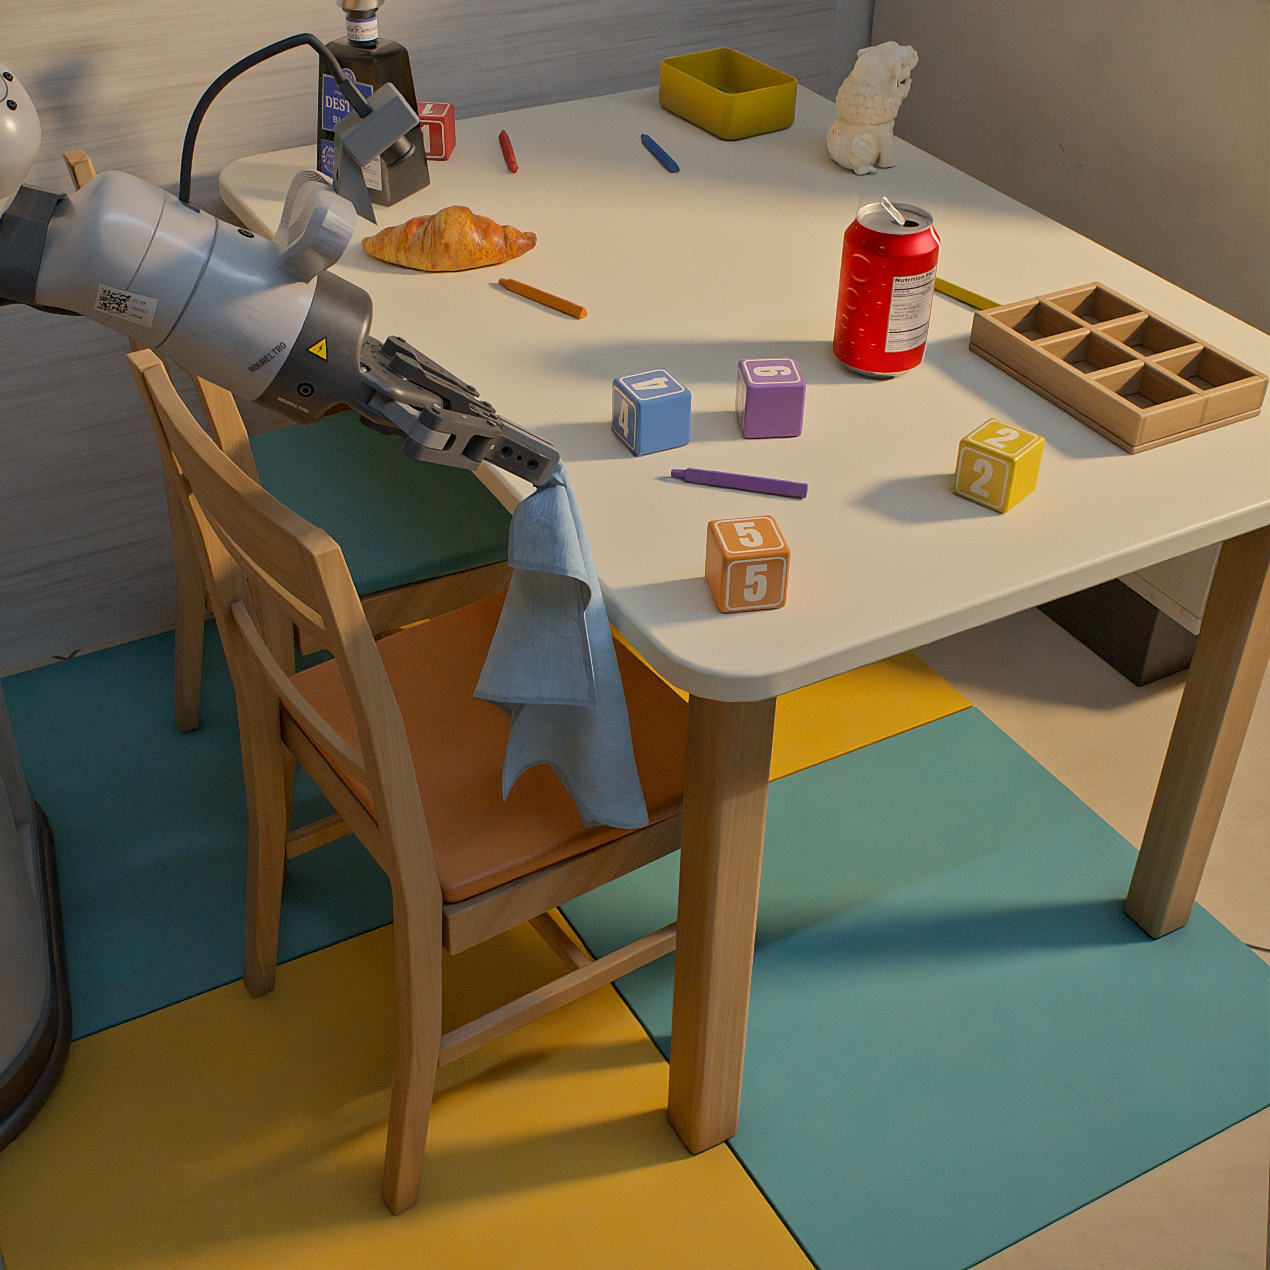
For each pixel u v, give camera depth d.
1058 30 1.571
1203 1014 1.377
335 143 0.806
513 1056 1.330
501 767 1.162
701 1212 1.219
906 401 1.166
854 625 0.953
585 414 1.144
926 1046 1.345
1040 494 1.071
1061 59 1.579
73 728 1.643
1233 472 1.097
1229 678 1.272
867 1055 1.337
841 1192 1.235
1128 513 1.054
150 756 1.612
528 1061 1.326
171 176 1.535
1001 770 1.617
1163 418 1.107
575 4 1.641
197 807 1.555
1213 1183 1.253
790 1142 1.269
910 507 1.055
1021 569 1.002
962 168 1.746
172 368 1.636
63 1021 1.319
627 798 1.011
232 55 1.503
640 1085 1.309
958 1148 1.268
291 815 1.549
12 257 0.767
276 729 1.238
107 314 0.781
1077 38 1.553
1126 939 1.442
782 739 1.648
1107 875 1.504
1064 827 1.554
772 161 1.525
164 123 1.506
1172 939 1.443
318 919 1.445
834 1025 1.361
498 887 1.094
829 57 1.821
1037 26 1.594
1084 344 1.197
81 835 1.523
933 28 1.725
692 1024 1.180
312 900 1.463
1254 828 1.565
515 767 1.046
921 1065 1.330
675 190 1.466
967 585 0.987
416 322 1.251
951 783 1.600
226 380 0.811
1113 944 1.438
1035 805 1.578
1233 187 1.442
